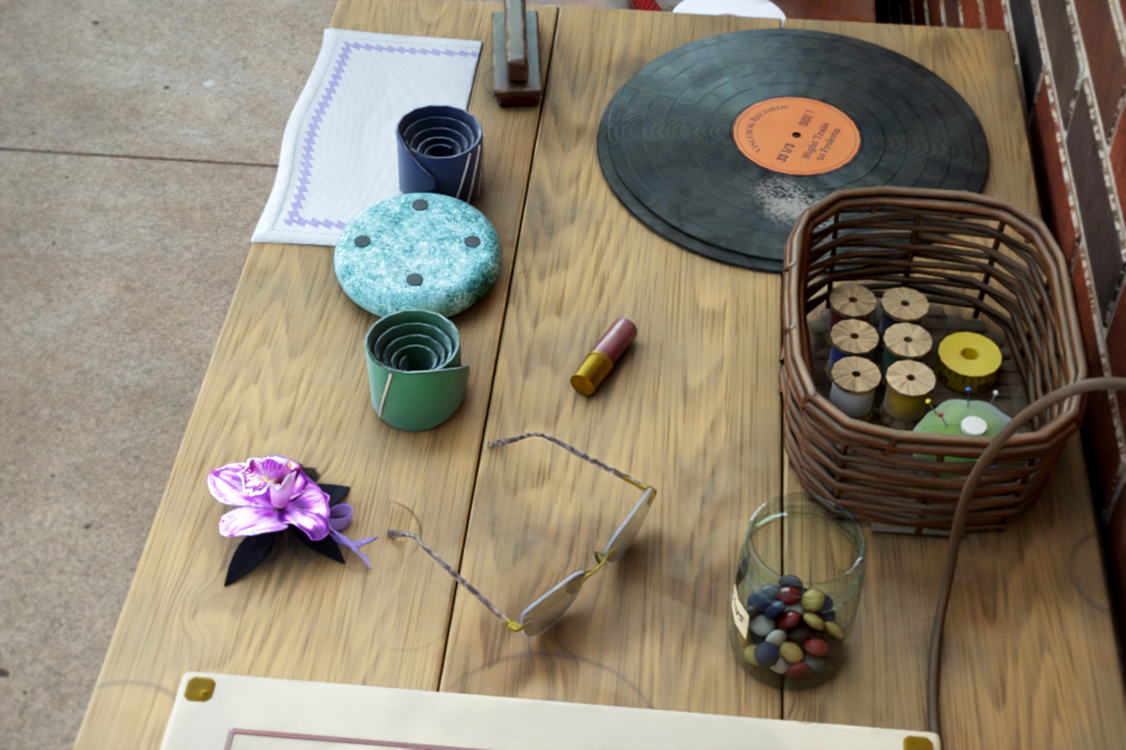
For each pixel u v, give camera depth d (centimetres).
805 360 95.0
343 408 105.2
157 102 252.0
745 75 130.8
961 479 92.8
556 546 97.2
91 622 182.3
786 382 101.3
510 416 104.8
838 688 90.2
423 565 96.2
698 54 132.9
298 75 257.3
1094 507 104.9
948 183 121.1
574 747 68.8
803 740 69.0
